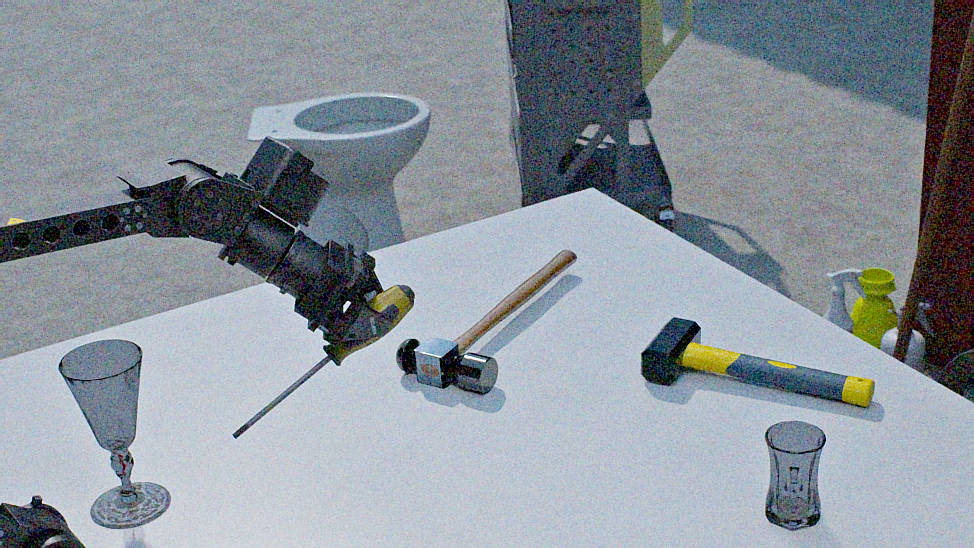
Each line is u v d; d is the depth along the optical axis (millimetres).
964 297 3153
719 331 2043
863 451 1757
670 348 1912
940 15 3001
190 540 1684
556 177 3912
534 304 2152
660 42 3757
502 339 2063
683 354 1925
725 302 2119
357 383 1980
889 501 1664
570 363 1991
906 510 1647
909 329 2911
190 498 1760
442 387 1951
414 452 1819
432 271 2272
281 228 1407
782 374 1872
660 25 3737
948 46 3006
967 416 1810
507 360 2009
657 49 3764
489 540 1648
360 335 1413
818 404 1857
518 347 2040
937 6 3002
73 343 2136
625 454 1785
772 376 1877
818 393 1856
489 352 2032
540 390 1932
